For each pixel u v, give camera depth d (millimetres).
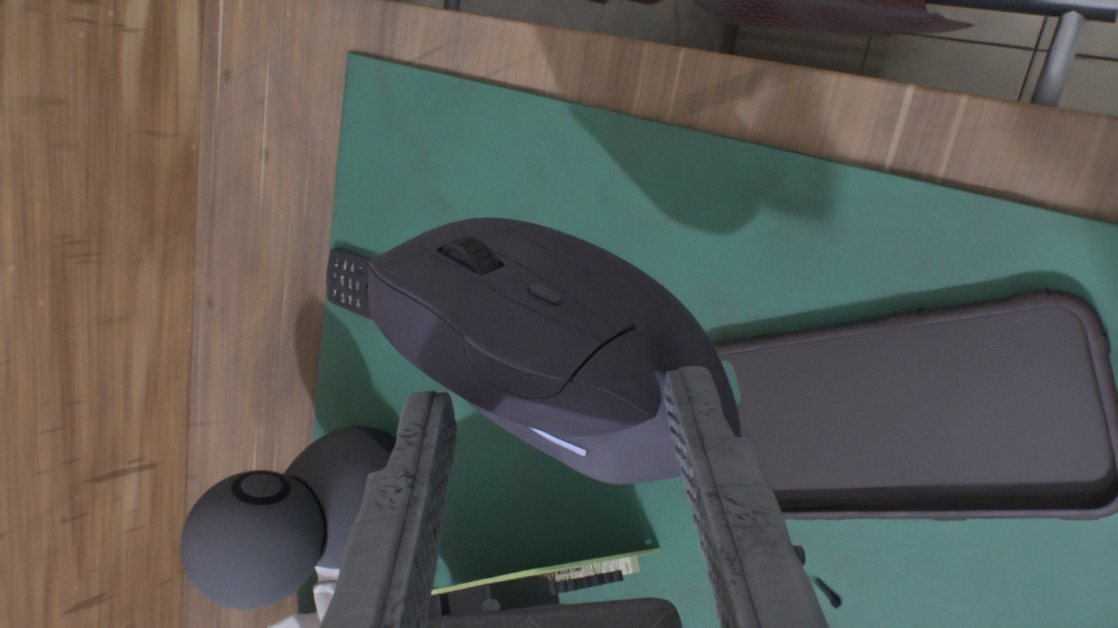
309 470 432
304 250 506
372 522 160
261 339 550
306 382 525
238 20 515
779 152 307
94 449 573
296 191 503
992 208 266
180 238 575
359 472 433
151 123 533
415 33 421
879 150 289
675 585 364
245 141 529
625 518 376
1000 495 275
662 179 340
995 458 275
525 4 809
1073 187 255
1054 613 271
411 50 425
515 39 382
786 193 308
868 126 290
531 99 376
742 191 319
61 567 582
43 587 575
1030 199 263
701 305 337
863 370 298
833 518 305
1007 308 258
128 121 521
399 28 428
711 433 177
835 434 308
